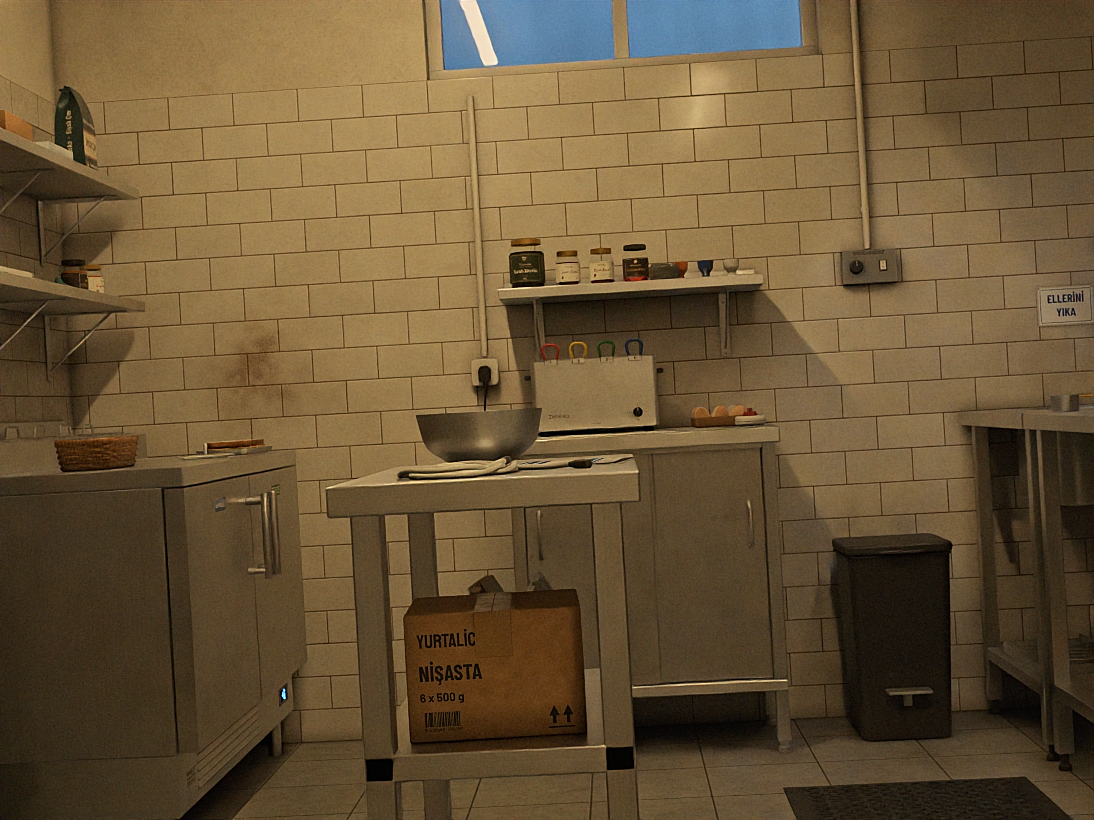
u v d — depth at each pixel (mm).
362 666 1955
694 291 4480
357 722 4649
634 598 4197
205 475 3548
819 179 4585
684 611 4213
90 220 4678
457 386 4632
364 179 4642
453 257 4631
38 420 4396
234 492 3807
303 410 4652
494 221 4626
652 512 4216
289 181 4651
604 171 4611
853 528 4584
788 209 4589
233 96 4658
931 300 4572
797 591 4592
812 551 4590
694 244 4601
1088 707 3532
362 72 4641
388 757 1954
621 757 1941
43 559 3378
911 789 3696
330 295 4648
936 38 4568
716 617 4210
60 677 3377
